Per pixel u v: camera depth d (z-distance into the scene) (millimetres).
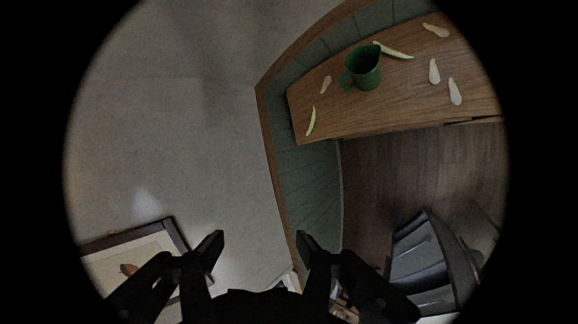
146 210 159
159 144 192
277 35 177
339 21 128
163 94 180
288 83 420
